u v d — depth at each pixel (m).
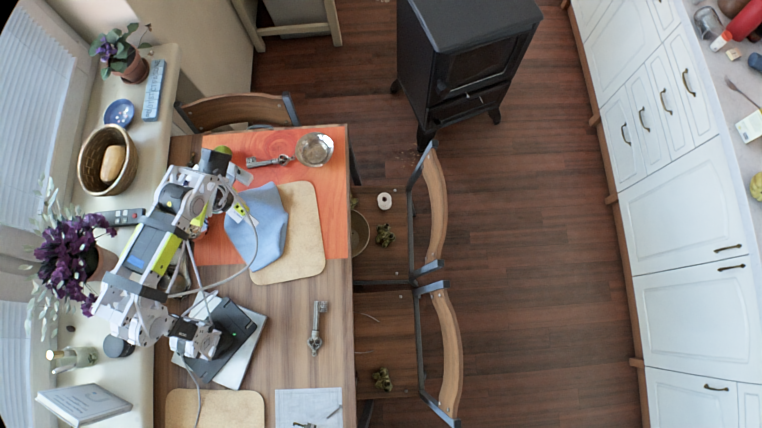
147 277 0.610
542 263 1.821
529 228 1.861
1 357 0.692
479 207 1.887
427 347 1.734
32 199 0.839
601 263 1.819
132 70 1.051
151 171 1.050
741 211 1.021
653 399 1.490
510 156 1.949
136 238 0.634
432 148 1.090
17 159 0.797
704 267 1.210
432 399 1.153
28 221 0.826
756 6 0.969
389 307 1.356
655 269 1.484
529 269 1.815
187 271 1.060
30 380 0.773
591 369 1.705
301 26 1.954
